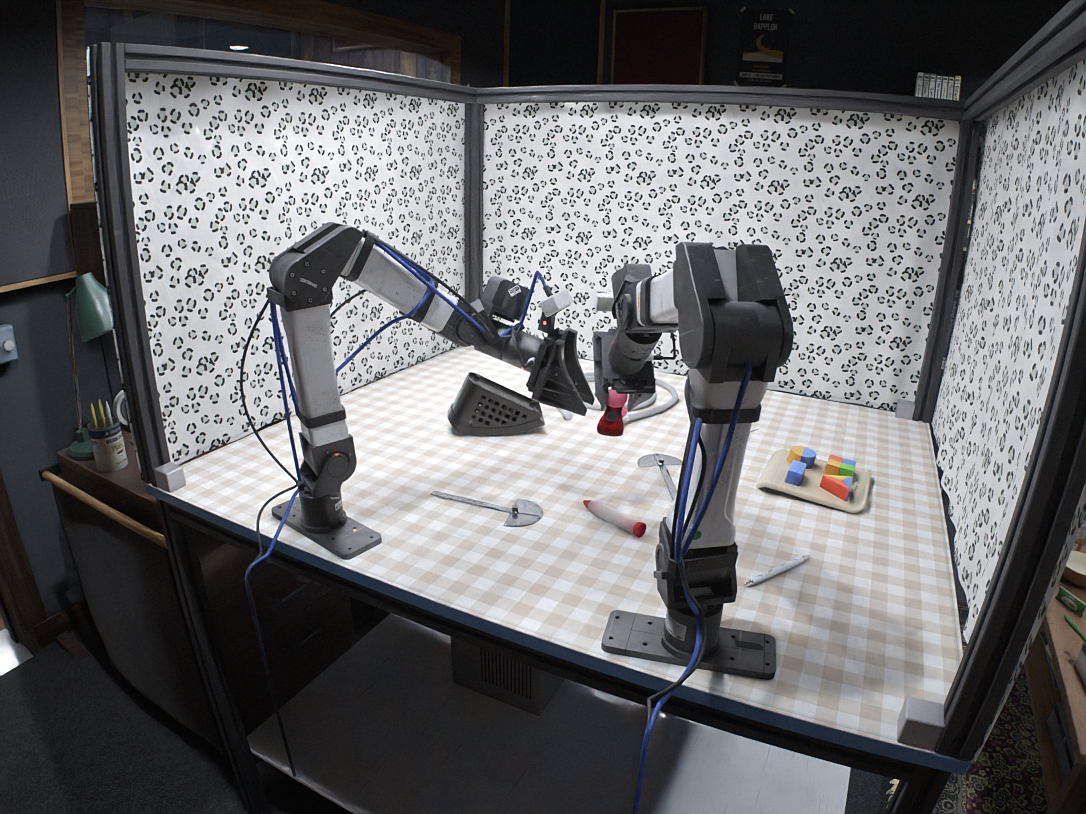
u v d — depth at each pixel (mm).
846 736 631
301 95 1247
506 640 807
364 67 4578
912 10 3016
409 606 866
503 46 3617
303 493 934
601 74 3855
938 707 608
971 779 1525
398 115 1523
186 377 1140
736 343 585
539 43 3689
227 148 1115
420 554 924
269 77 1107
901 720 617
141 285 971
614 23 3670
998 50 2891
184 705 1485
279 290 841
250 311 1252
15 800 1306
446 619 842
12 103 1445
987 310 1026
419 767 1341
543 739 1435
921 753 600
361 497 1072
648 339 898
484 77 3521
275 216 1251
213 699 1255
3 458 1667
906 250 1429
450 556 922
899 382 1528
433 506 1055
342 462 919
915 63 3100
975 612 743
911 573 901
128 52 850
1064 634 1467
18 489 1723
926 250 1412
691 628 710
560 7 3648
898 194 1405
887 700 668
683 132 1560
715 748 1415
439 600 827
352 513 1022
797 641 766
